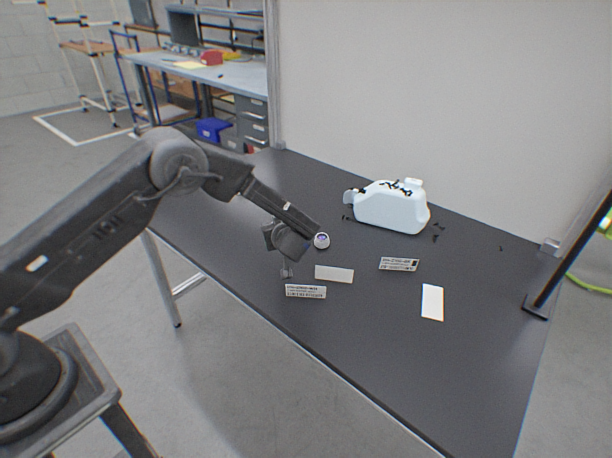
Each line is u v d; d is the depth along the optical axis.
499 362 0.746
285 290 0.906
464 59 0.988
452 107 1.071
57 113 4.086
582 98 0.857
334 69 1.286
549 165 0.971
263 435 1.256
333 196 1.304
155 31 3.796
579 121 0.882
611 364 1.521
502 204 1.109
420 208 1.053
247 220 1.163
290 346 1.562
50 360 0.464
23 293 0.378
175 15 2.707
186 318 1.678
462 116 1.064
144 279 1.887
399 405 0.666
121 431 0.543
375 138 1.308
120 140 3.461
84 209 0.377
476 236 1.116
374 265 0.992
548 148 0.954
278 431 1.268
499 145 1.033
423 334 0.802
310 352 0.776
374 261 1.007
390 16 1.066
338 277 0.927
